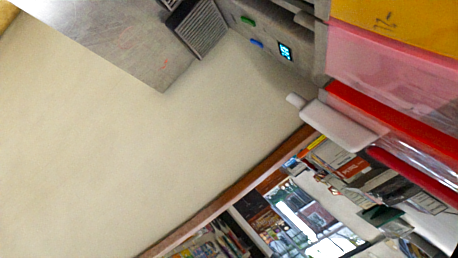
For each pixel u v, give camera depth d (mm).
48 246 801
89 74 1005
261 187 6337
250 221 6210
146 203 667
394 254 4961
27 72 1261
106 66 966
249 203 6349
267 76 592
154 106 779
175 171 655
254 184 552
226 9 566
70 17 495
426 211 1927
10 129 1179
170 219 608
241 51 661
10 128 1182
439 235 3268
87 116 932
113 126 846
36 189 942
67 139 948
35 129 1076
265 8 441
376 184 1737
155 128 747
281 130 530
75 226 774
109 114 875
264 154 534
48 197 891
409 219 3878
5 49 1471
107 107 892
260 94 589
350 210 5523
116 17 537
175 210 610
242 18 502
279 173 6204
